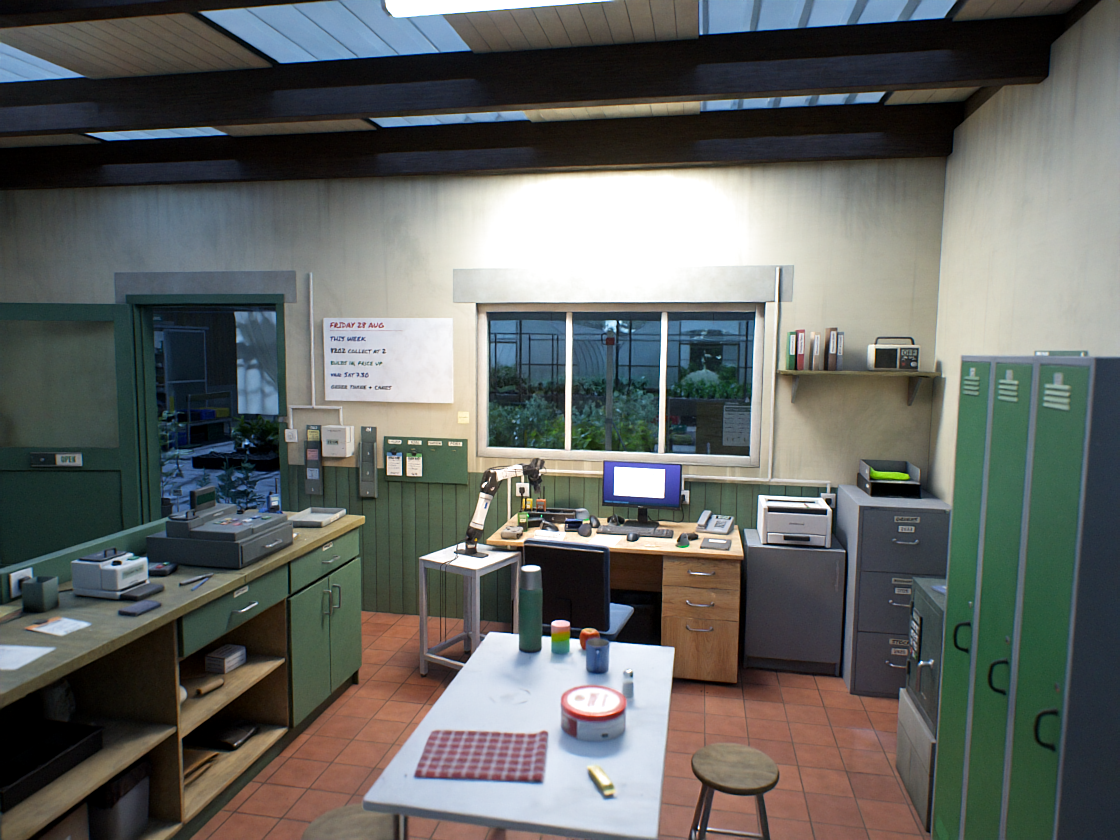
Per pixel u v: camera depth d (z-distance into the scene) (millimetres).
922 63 3052
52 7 2480
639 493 4539
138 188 5199
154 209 5191
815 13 2997
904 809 2985
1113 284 2456
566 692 2196
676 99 3289
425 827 2843
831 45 3110
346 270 4964
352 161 4774
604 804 1786
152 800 2684
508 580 4952
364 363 4985
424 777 1888
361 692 3951
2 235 5444
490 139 4593
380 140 4726
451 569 3963
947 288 4133
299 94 3572
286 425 5145
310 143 4817
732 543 4183
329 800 3006
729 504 4629
